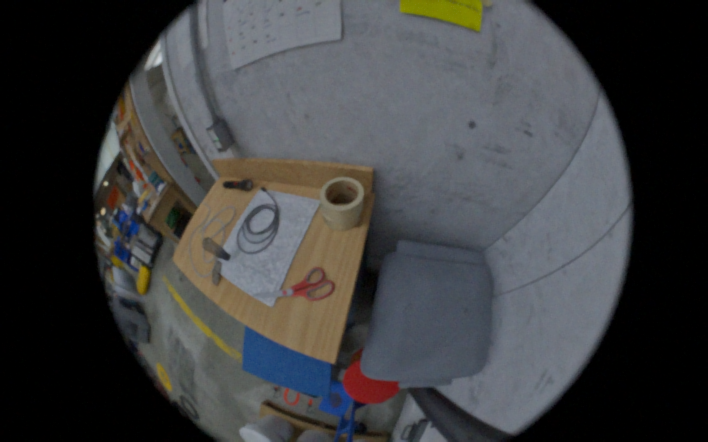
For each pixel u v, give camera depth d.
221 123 0.344
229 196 0.510
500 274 0.492
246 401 0.488
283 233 0.421
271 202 0.483
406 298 0.432
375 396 0.488
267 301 0.315
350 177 0.452
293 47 0.195
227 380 0.577
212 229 0.425
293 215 0.454
